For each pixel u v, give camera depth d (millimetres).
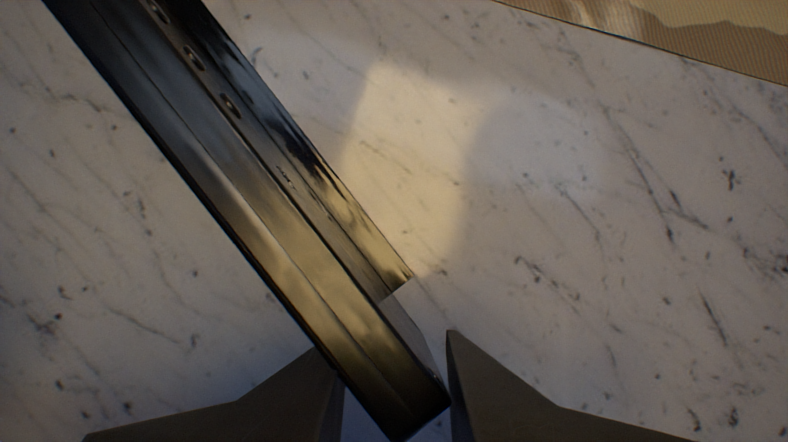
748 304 203
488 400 102
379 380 115
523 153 198
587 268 200
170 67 112
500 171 198
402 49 195
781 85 202
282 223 113
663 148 201
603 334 201
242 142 113
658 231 201
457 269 198
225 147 113
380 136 195
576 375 201
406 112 196
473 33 196
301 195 135
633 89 200
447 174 197
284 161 161
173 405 193
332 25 194
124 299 192
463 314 198
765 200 203
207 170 112
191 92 112
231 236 113
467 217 197
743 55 201
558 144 199
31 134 189
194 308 193
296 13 193
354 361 114
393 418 115
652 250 201
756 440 205
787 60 201
